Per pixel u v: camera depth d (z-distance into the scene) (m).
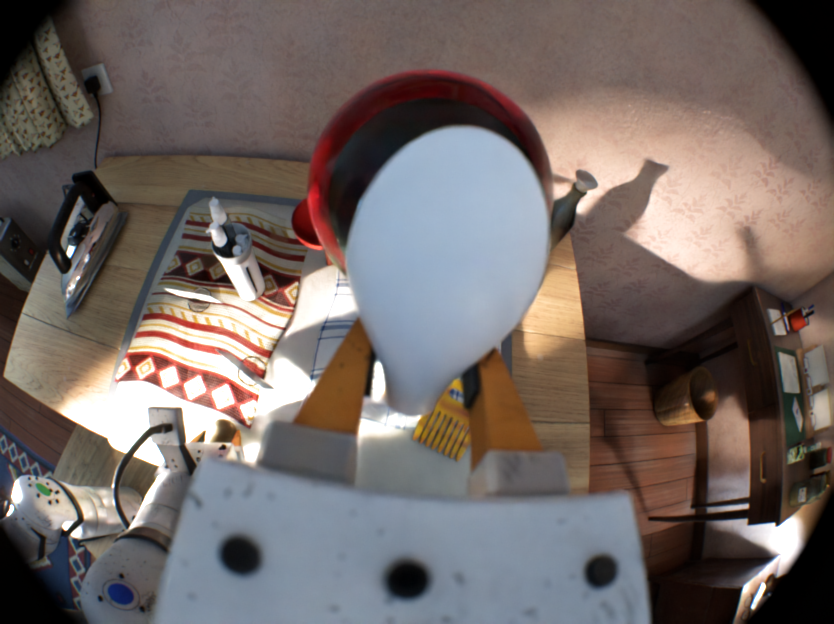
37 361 0.400
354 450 0.068
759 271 0.779
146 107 0.537
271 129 0.627
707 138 0.470
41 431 0.866
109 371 0.438
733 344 1.185
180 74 0.480
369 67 0.499
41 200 0.784
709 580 0.670
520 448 0.075
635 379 1.441
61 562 0.617
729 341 1.264
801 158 0.373
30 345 0.406
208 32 0.409
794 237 0.587
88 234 0.461
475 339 0.083
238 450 0.369
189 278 0.527
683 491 1.210
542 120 0.554
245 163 0.664
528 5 0.362
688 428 1.365
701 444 1.291
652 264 0.882
